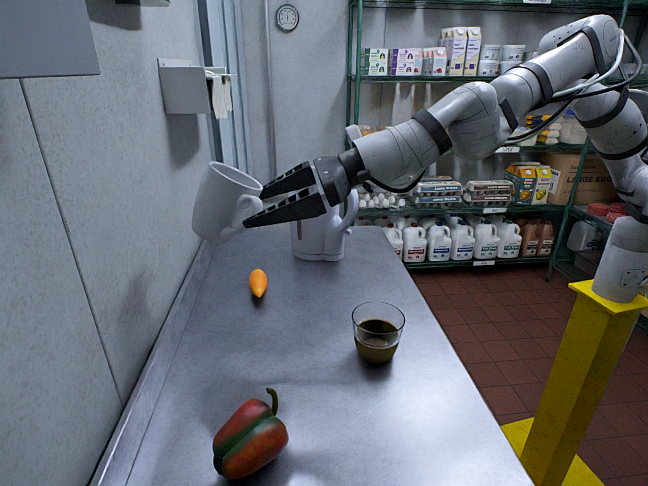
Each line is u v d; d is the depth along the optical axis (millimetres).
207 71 890
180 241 784
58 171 374
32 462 319
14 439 300
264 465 465
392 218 2639
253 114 2253
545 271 2683
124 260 517
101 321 448
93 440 418
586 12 2193
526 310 2248
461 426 517
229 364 625
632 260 869
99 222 453
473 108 481
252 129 2289
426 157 506
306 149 2374
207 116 1080
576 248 2578
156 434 504
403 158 500
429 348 663
